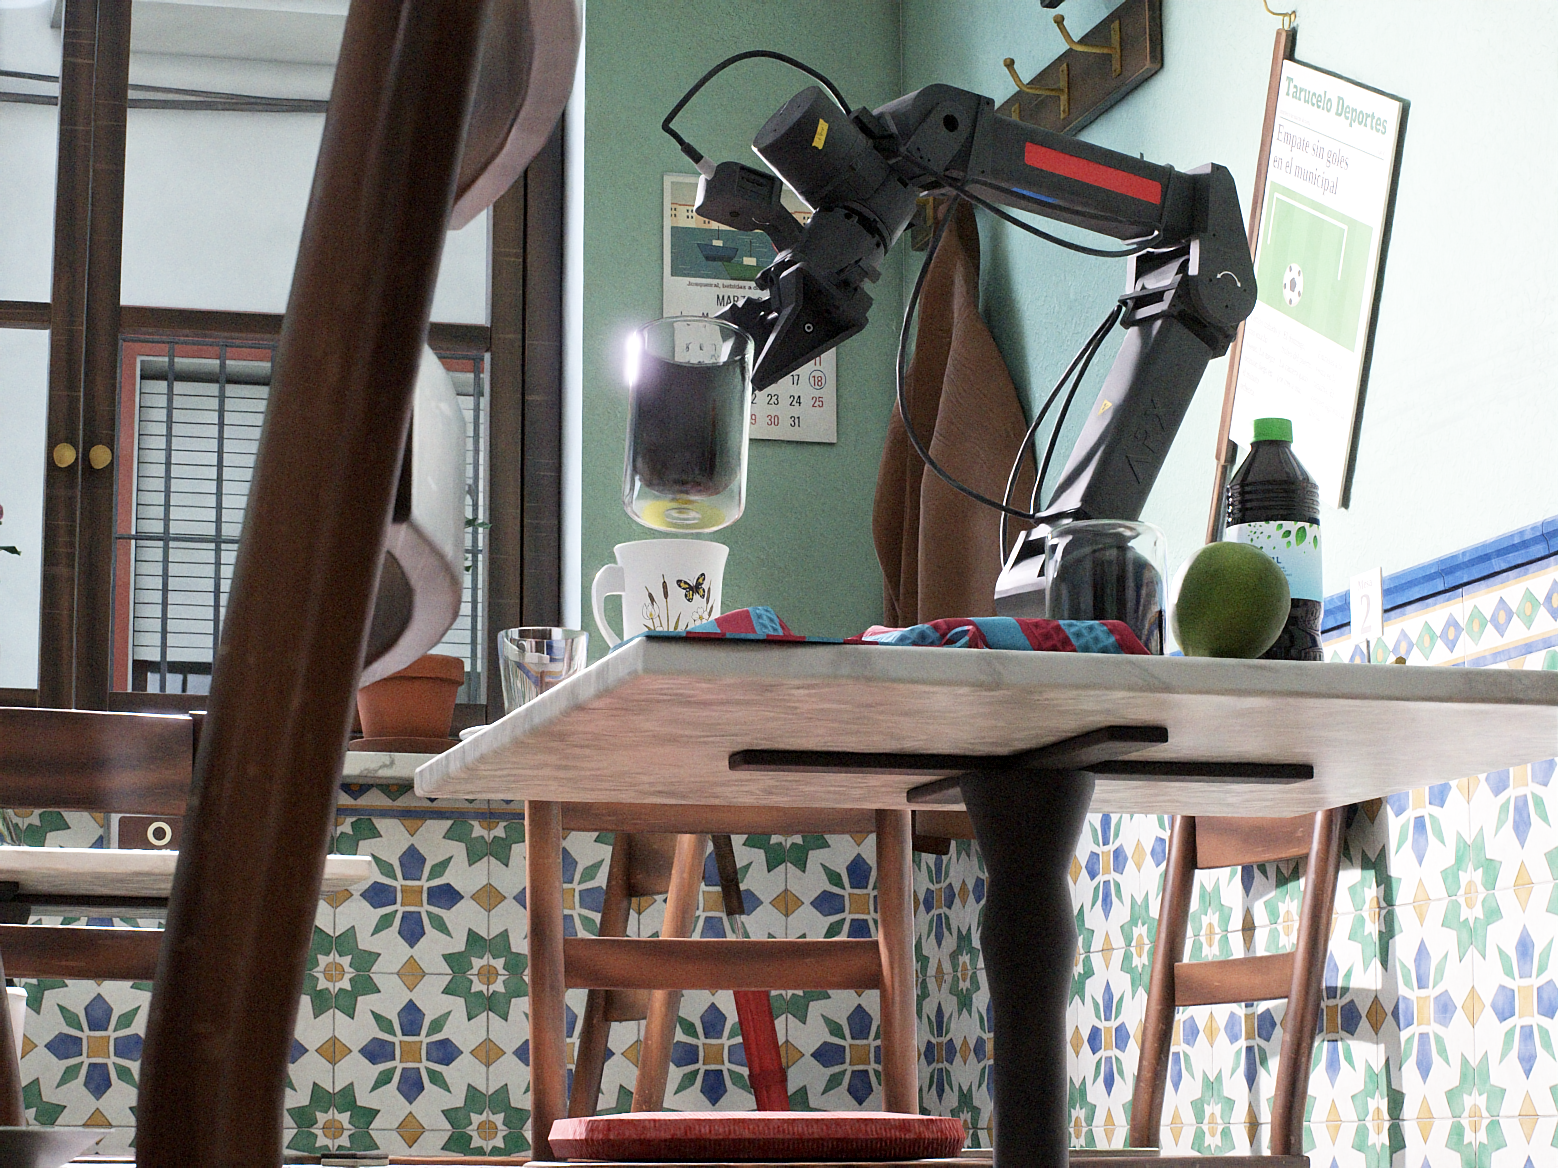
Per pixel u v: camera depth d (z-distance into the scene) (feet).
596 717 6.776
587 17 15.389
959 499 13.992
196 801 2.331
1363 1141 10.700
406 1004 14.537
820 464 15.376
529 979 9.818
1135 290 8.294
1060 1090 7.404
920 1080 14.954
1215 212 8.165
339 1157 6.722
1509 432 9.952
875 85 15.713
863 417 15.463
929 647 6.332
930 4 15.379
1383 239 10.813
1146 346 8.117
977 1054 14.251
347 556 2.349
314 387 2.359
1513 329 9.946
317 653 2.334
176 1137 2.277
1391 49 10.789
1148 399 8.050
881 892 10.017
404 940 14.574
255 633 2.333
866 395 15.482
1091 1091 12.987
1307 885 10.644
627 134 15.359
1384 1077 10.577
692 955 9.977
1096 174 8.060
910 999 9.913
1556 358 9.688
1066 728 6.978
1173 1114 12.203
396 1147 14.436
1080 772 7.458
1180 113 12.487
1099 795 8.338
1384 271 10.799
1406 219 10.656
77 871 10.705
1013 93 14.261
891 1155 8.770
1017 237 14.155
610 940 9.927
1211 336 8.190
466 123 2.429
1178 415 8.092
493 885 14.710
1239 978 11.194
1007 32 14.359
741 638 6.223
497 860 14.730
